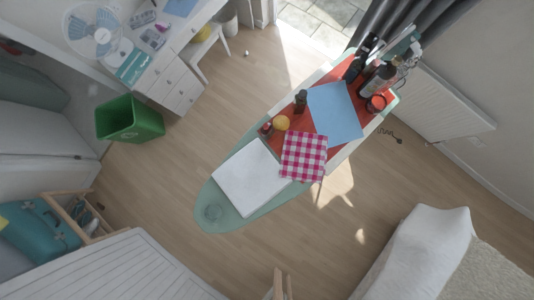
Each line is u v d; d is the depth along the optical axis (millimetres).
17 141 1170
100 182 1737
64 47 963
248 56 1935
